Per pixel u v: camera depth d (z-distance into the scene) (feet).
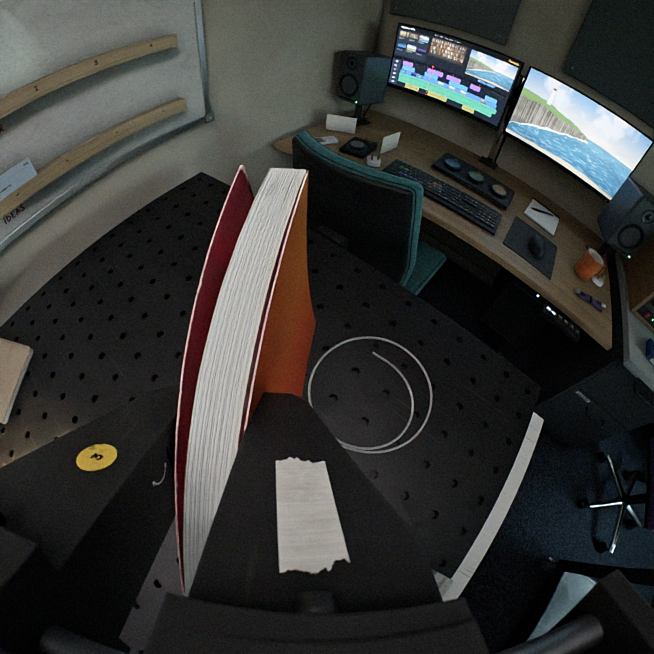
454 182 3.219
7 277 1.580
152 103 1.878
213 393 0.240
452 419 1.280
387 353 1.444
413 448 1.201
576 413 3.155
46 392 1.122
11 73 0.824
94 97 1.426
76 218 1.965
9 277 1.598
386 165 3.229
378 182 1.853
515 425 1.267
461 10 2.388
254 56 2.341
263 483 0.168
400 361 1.426
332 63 3.240
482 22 2.367
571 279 2.553
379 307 1.584
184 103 2.039
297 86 3.128
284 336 0.409
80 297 1.460
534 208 3.128
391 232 2.205
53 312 1.382
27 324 1.311
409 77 3.247
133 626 0.631
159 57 1.608
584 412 3.034
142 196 2.484
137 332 1.382
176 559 0.845
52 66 1.015
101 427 0.197
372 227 2.237
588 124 2.156
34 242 1.693
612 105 2.067
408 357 1.440
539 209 3.202
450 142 3.987
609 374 2.454
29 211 1.497
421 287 3.460
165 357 1.329
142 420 0.220
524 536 3.065
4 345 1.171
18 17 0.634
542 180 3.543
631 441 3.822
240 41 2.080
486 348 1.500
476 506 1.052
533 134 2.753
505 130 2.982
